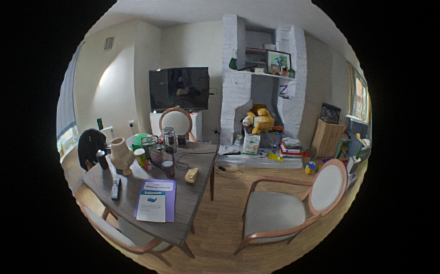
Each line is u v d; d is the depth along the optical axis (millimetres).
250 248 758
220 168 1945
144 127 2106
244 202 1359
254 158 1957
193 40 2040
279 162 1916
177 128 1593
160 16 1394
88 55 949
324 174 635
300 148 1966
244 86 1933
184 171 818
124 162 624
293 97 1876
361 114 1788
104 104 1470
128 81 1621
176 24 1893
